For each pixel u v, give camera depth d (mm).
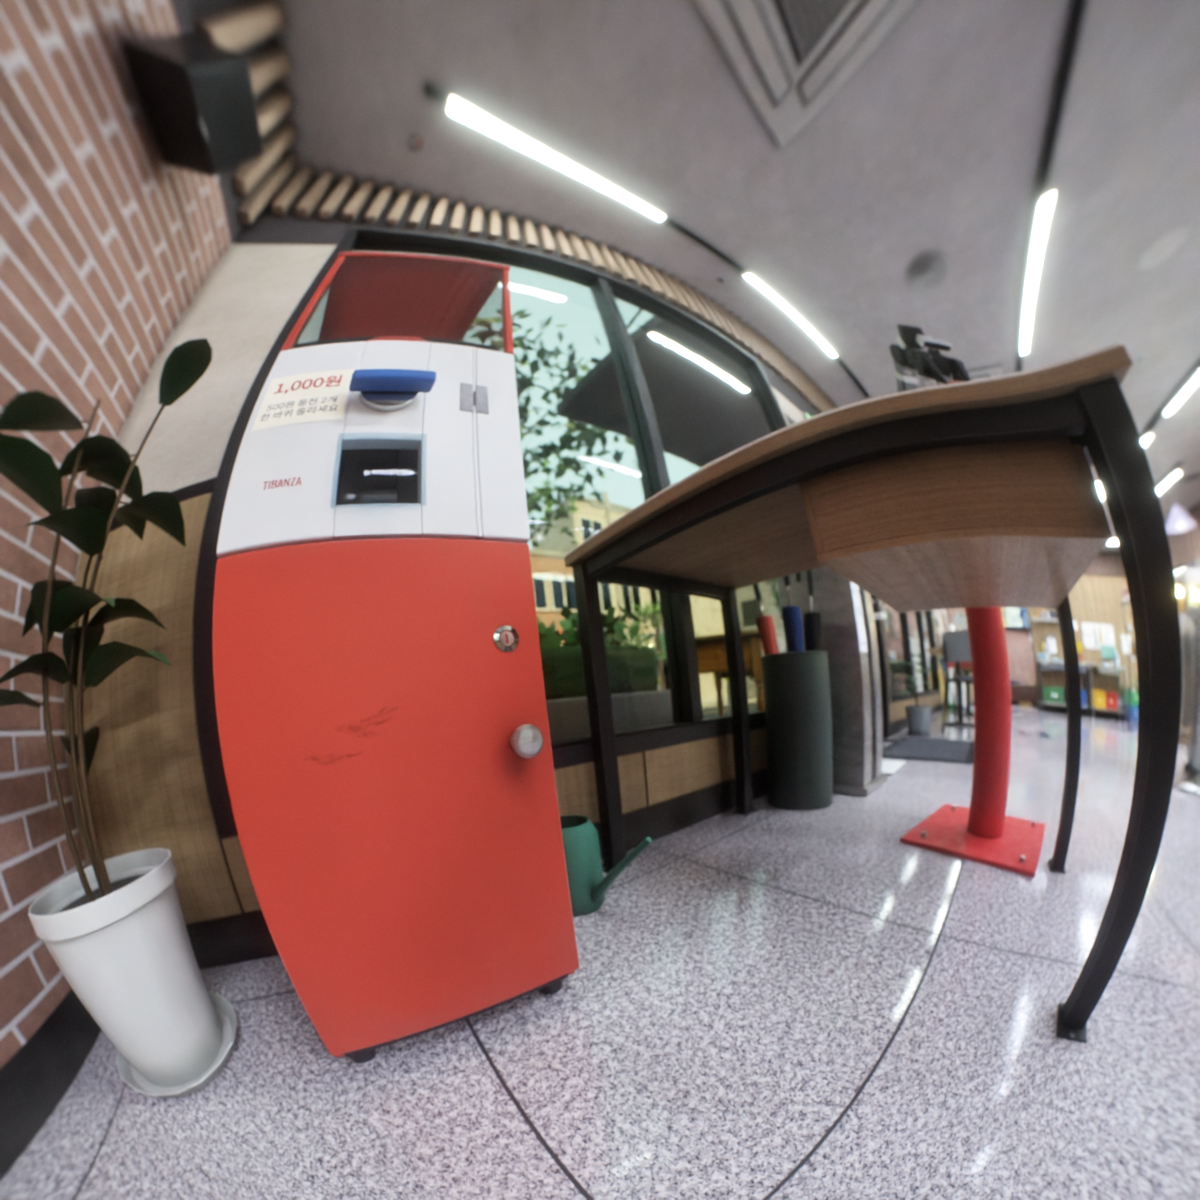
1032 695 4109
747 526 633
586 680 868
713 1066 341
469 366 318
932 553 319
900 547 328
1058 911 281
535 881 440
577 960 482
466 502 354
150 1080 163
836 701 1213
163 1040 205
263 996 460
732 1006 429
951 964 351
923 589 479
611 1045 399
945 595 486
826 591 1141
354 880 333
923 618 3695
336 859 323
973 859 575
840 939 504
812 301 838
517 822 422
